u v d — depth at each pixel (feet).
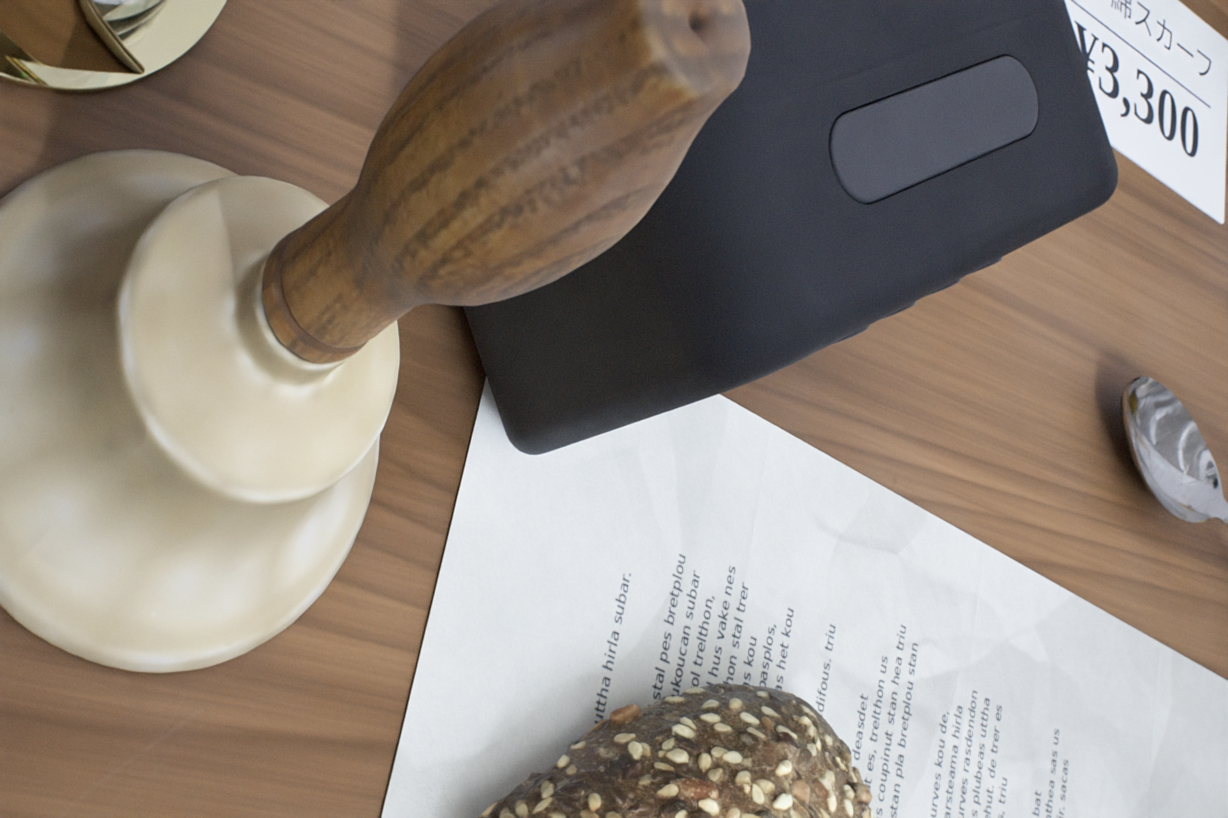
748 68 0.762
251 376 0.672
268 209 0.707
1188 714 1.350
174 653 0.807
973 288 1.280
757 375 0.763
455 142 0.470
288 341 0.640
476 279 0.509
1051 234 1.356
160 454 0.681
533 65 0.446
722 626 1.055
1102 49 1.448
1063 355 1.336
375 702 0.895
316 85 0.941
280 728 0.858
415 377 0.948
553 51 0.441
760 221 0.752
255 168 0.907
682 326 0.767
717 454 1.079
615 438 1.028
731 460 1.085
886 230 0.804
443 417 0.955
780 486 1.109
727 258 0.750
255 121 0.913
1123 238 1.420
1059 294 1.348
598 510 1.009
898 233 0.809
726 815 0.889
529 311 0.868
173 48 0.880
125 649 0.793
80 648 0.788
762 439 1.106
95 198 0.799
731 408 1.094
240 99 0.909
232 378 0.672
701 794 0.888
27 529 0.756
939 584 1.190
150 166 0.837
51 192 0.804
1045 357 1.321
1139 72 1.479
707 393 0.780
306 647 0.875
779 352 0.756
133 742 0.809
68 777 0.786
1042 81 0.912
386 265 0.541
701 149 0.748
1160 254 1.451
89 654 0.791
